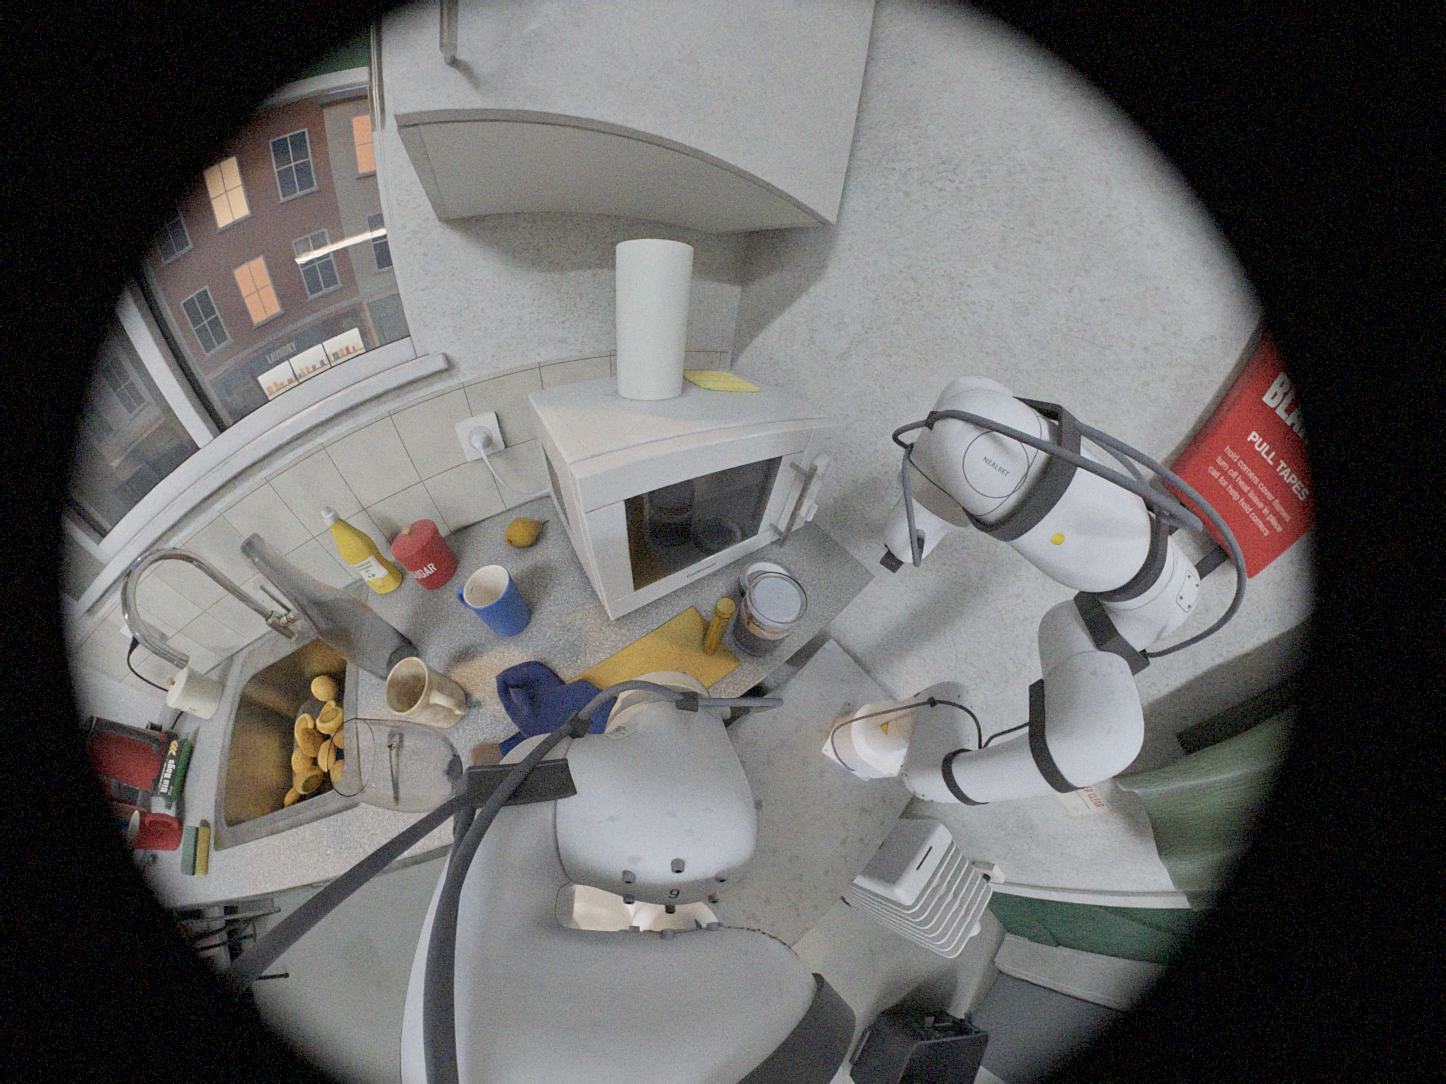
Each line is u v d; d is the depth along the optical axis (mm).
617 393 390
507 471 530
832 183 161
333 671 346
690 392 412
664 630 431
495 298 289
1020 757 104
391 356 290
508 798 66
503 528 549
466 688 325
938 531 169
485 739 285
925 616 476
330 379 225
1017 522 89
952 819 452
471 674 341
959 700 242
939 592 434
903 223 183
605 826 69
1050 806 204
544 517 580
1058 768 73
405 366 260
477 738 283
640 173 150
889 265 246
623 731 118
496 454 489
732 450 314
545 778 79
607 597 371
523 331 360
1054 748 81
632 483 268
